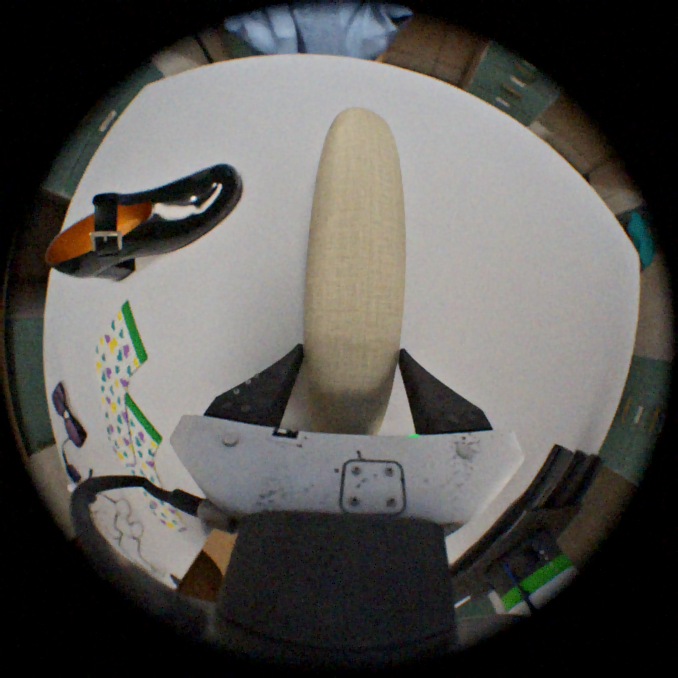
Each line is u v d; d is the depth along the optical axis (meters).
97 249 0.118
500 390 0.197
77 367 0.222
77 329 0.216
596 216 0.166
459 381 0.198
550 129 0.546
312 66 0.168
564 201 0.171
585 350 0.187
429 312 0.194
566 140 0.606
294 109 0.179
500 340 0.193
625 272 0.168
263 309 0.200
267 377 0.114
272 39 0.226
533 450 0.201
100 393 0.216
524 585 0.106
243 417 0.085
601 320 0.181
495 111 0.163
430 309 0.194
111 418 0.216
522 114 0.478
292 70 0.170
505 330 0.192
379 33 0.193
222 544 0.195
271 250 0.195
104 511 0.263
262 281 0.198
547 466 0.191
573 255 0.178
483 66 0.341
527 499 0.195
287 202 0.191
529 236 0.181
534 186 0.173
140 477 0.054
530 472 0.204
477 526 0.213
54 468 0.390
